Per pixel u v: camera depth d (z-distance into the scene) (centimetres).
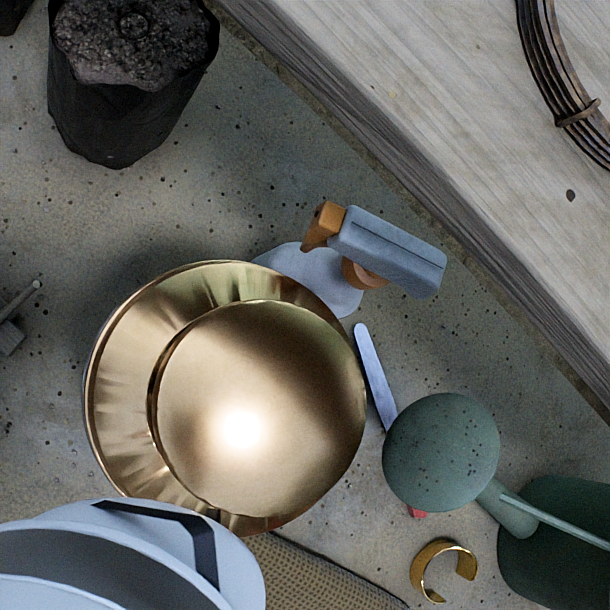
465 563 60.9
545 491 62.6
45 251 50.5
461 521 62.7
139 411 32.1
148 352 32.6
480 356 64.9
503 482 64.9
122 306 34.9
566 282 18.3
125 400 32.2
